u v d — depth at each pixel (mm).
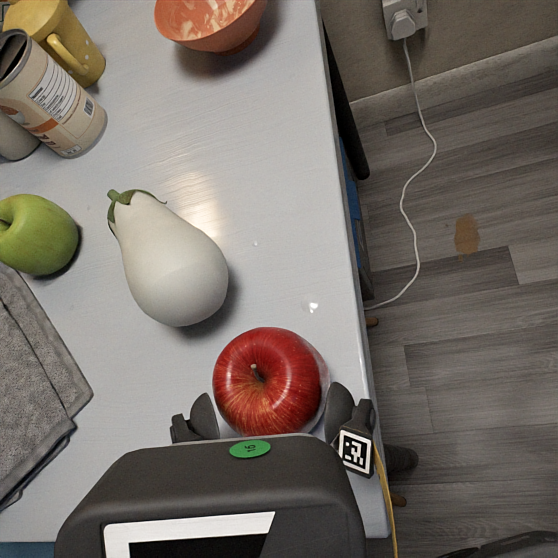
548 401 899
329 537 74
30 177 532
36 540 363
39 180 524
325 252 355
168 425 354
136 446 358
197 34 481
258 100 438
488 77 1143
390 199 1177
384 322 1074
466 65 1120
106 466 362
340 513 74
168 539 74
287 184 391
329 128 395
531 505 853
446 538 884
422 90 1170
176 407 357
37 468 379
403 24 943
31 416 385
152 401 367
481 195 1092
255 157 415
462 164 1137
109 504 75
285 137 410
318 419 288
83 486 364
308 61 431
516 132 1113
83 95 483
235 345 280
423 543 895
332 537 74
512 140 1110
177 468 85
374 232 1162
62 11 474
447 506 901
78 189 492
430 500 916
